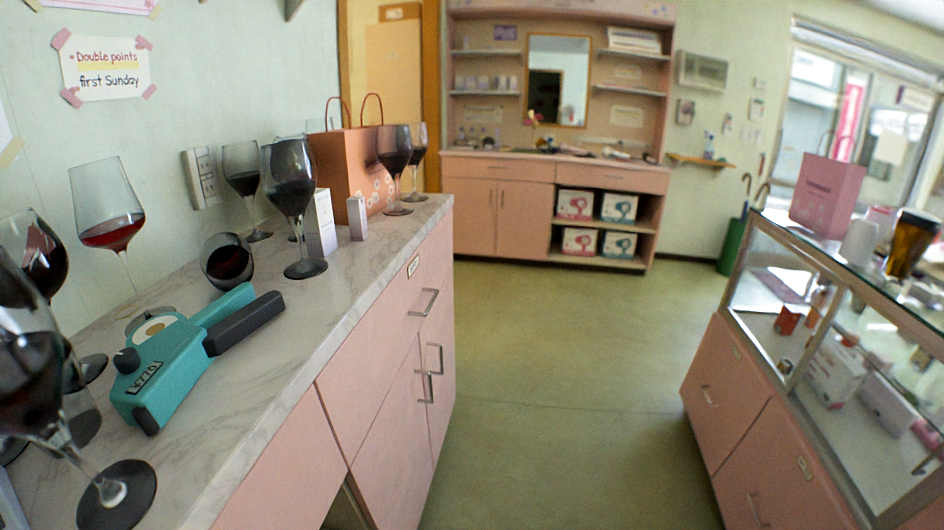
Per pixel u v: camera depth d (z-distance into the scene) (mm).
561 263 2537
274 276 497
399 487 663
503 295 2206
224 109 576
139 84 377
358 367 458
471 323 1927
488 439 1231
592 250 2511
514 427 1282
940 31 1187
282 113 760
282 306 392
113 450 194
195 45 462
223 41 523
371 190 753
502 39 2203
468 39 2132
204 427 238
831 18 1508
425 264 750
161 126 441
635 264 2416
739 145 2183
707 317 1936
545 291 2253
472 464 1130
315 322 392
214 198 574
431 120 2163
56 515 131
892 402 507
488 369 1590
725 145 2214
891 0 1167
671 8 1684
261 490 252
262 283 476
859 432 526
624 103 2249
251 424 250
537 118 2358
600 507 951
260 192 733
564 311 2036
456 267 2567
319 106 910
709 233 2556
